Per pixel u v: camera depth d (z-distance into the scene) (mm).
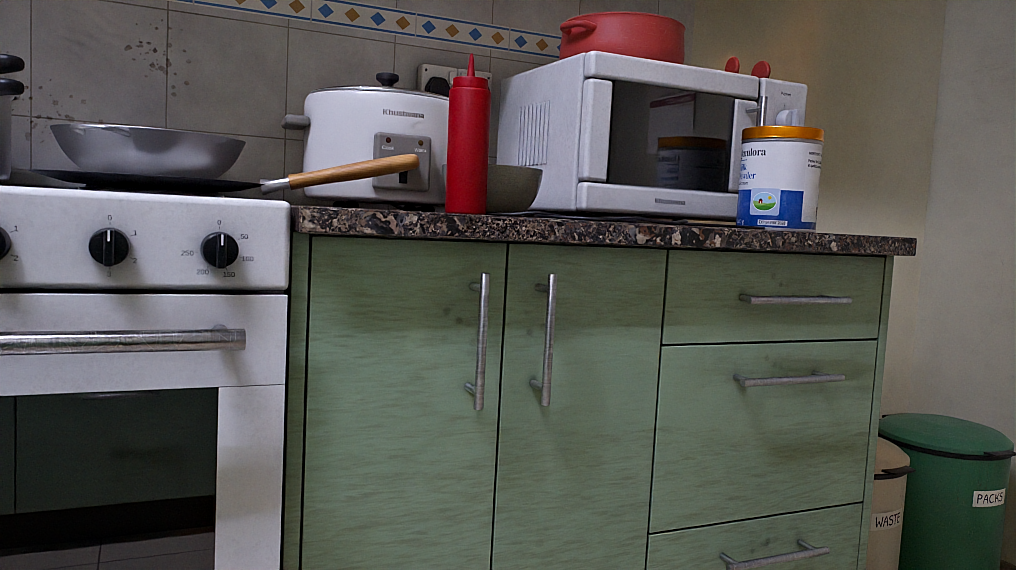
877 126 2076
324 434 924
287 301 862
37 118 1268
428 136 1159
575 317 1054
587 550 1098
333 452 931
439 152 1187
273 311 857
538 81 1391
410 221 902
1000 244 1997
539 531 1062
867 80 2045
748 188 1237
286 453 908
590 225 1004
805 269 1221
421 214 907
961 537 1752
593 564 1105
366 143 1142
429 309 965
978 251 2050
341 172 966
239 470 858
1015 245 1963
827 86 1989
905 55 2095
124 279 797
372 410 946
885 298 1302
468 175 1008
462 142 1005
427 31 1526
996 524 1768
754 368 1196
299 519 921
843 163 2037
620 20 1345
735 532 1211
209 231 827
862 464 1317
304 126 1190
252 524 869
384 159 978
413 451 974
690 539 1175
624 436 1106
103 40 1297
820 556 1295
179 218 813
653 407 1123
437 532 998
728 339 1169
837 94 2006
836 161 2026
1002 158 1996
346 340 925
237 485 858
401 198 1163
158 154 1086
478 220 938
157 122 1342
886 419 1916
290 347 898
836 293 1254
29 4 1249
